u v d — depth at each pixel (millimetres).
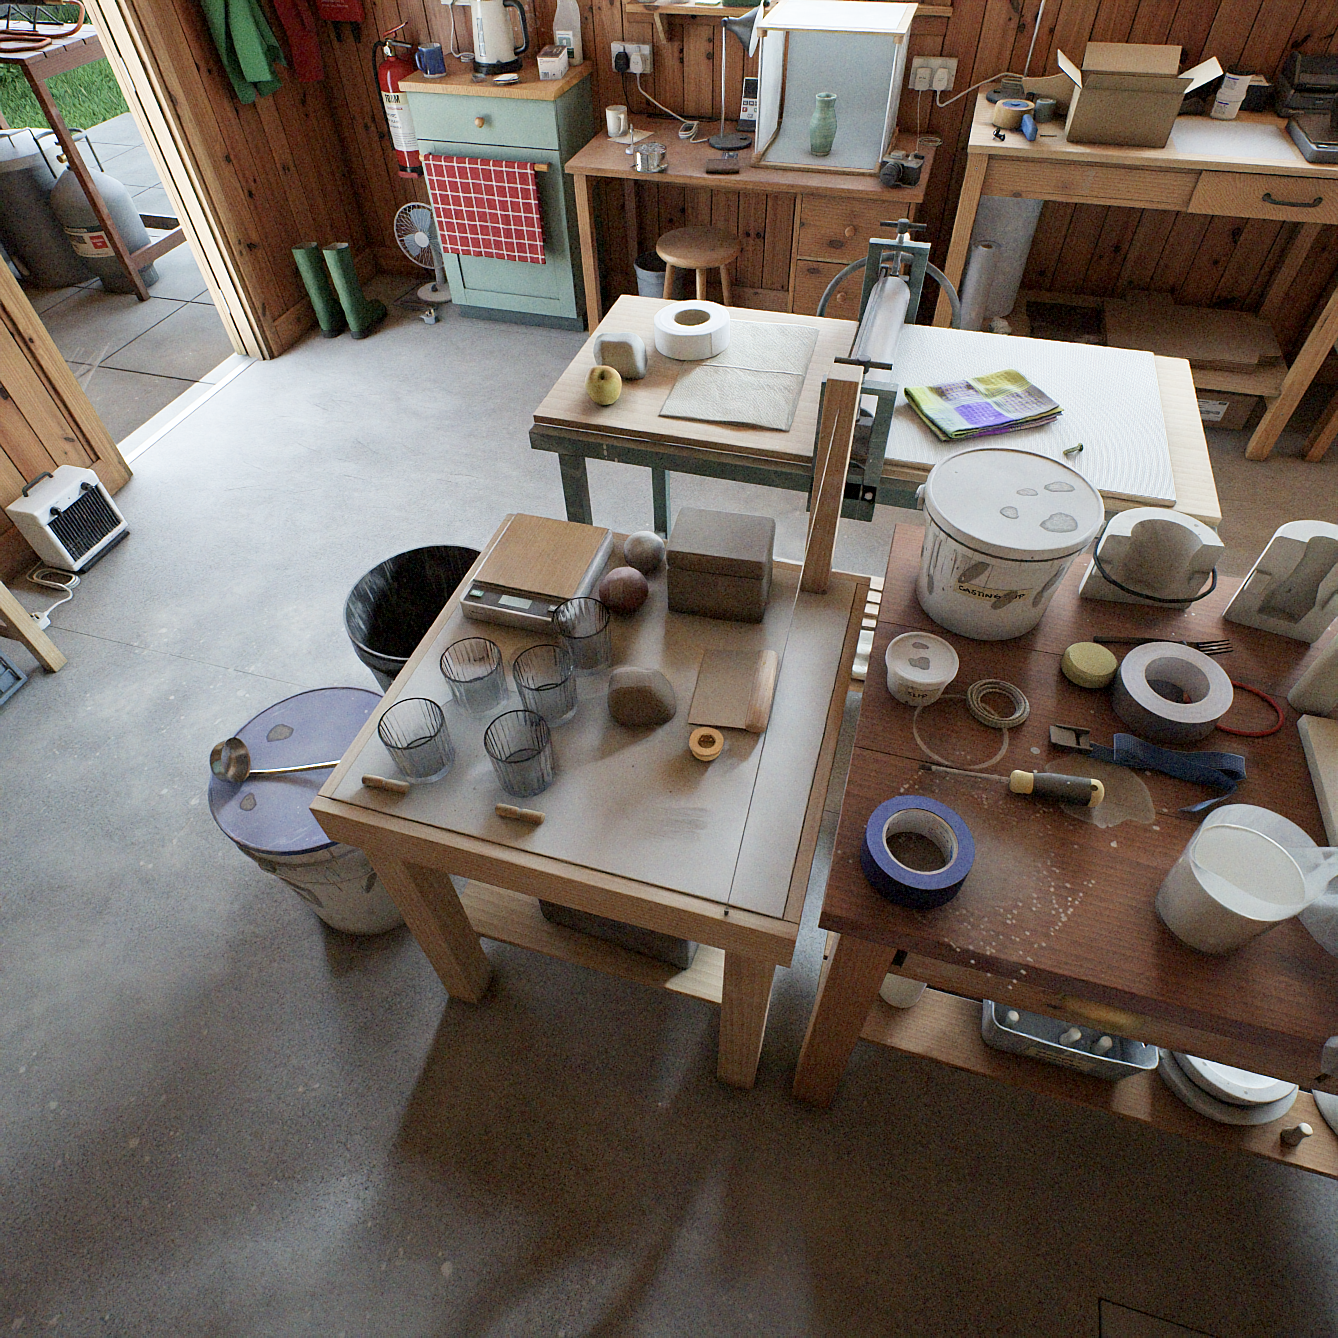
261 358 3479
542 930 1599
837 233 2771
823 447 1198
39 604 2527
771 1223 1444
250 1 2845
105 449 2829
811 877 1874
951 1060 1426
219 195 3065
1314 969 880
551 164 3069
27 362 2534
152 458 3030
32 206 3761
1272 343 2843
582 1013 1687
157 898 1876
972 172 2497
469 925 1558
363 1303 1383
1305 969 880
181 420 3190
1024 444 1468
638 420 1569
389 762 1194
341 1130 1555
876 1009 1485
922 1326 1347
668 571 1319
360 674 2310
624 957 1560
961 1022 1467
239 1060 1642
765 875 1064
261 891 1881
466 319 3692
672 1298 1378
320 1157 1526
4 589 2151
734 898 1044
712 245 3078
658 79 3108
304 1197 1485
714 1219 1450
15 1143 1553
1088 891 944
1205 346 2840
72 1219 1471
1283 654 1173
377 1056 1641
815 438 1417
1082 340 2880
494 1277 1402
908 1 2752
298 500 2843
